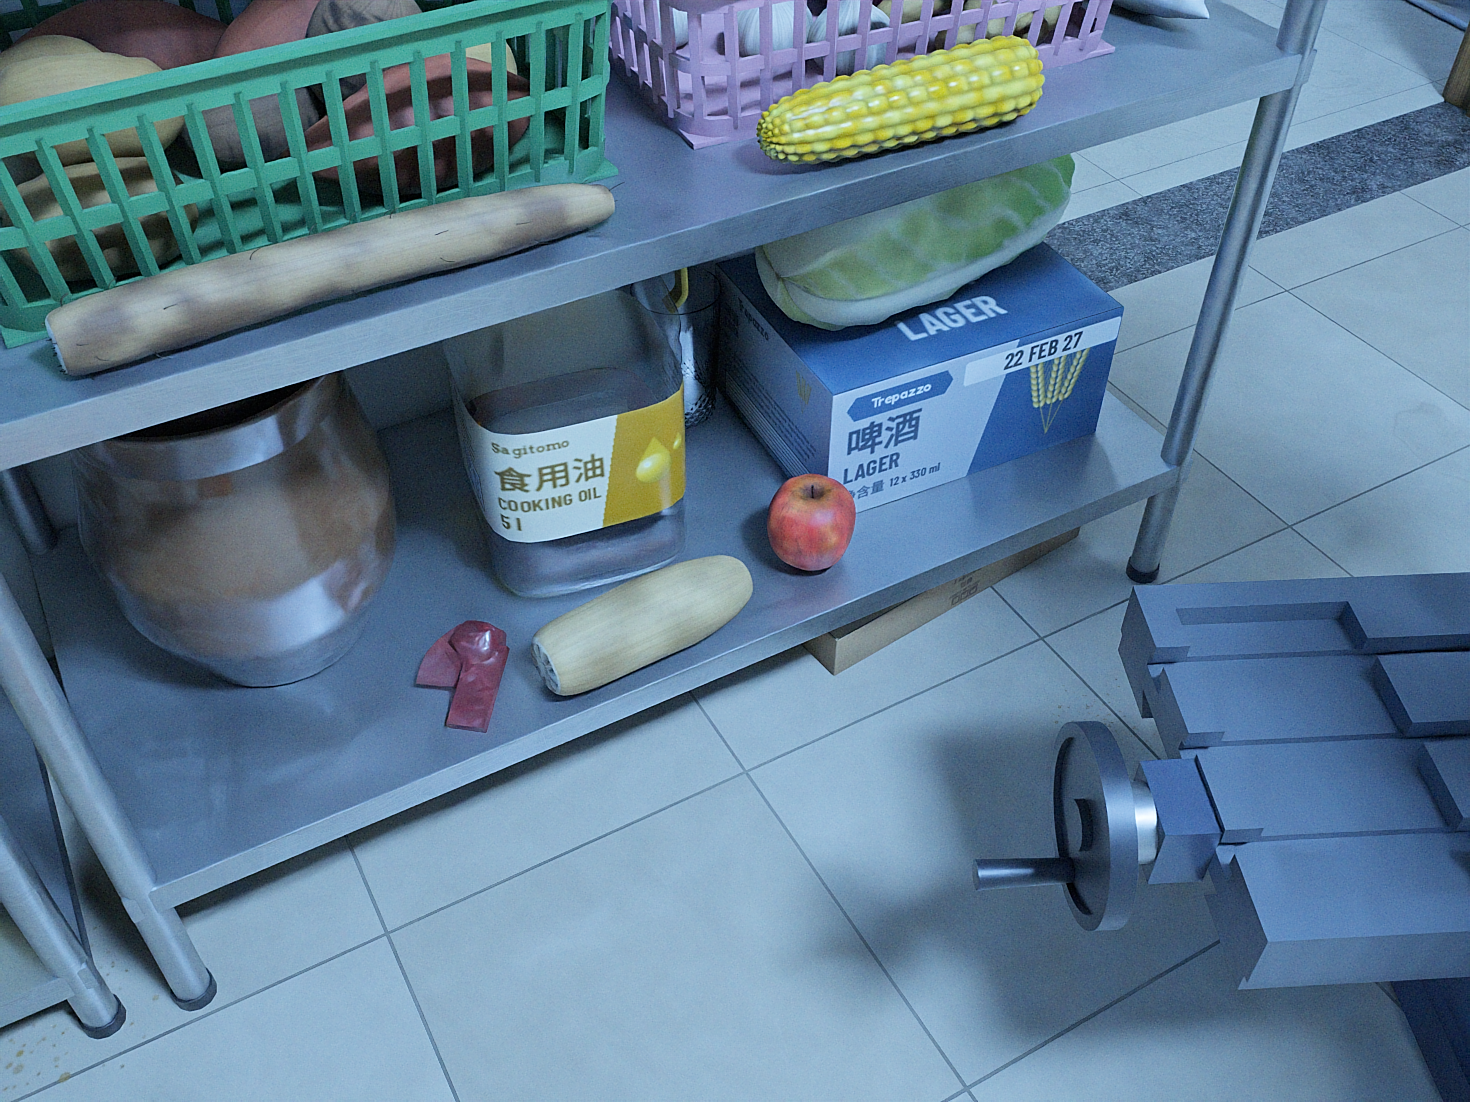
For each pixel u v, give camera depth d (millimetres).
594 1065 929
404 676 994
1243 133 1898
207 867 878
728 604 995
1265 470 1379
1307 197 1772
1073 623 1226
